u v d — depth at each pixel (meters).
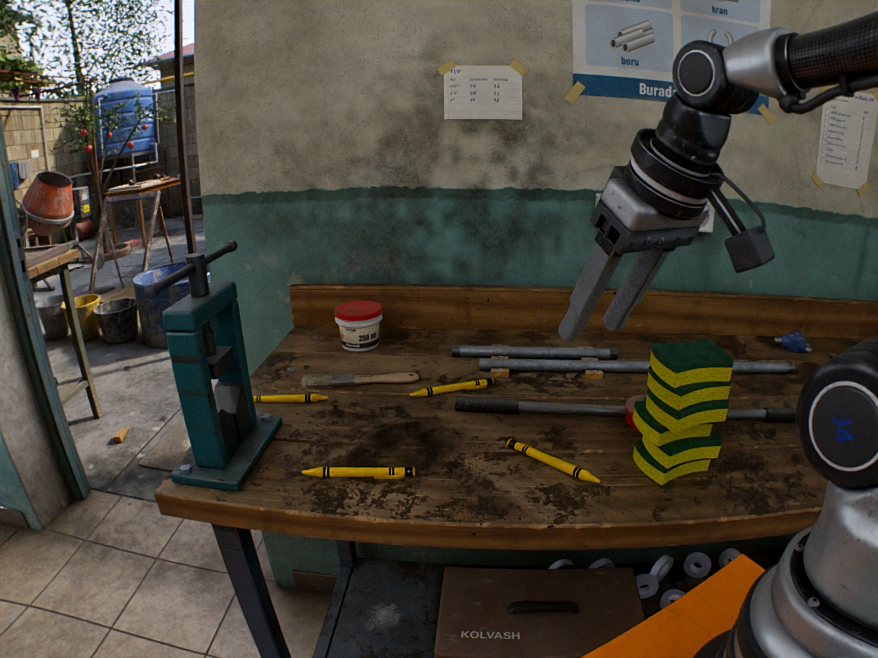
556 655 0.951
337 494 0.641
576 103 0.980
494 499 0.631
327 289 1.130
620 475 0.664
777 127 0.946
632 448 0.720
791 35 0.241
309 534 0.618
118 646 1.212
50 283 4.940
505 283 1.126
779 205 1.006
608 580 1.136
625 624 1.009
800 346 0.986
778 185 0.991
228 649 1.270
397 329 1.146
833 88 0.230
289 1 0.941
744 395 0.843
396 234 1.106
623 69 0.944
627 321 1.102
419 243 1.110
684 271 1.082
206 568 1.564
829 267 1.040
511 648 0.976
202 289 0.623
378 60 0.979
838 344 1.032
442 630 1.026
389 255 1.124
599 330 1.114
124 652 1.197
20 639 1.189
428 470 0.688
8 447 1.478
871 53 0.204
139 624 1.301
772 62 0.246
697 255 1.066
